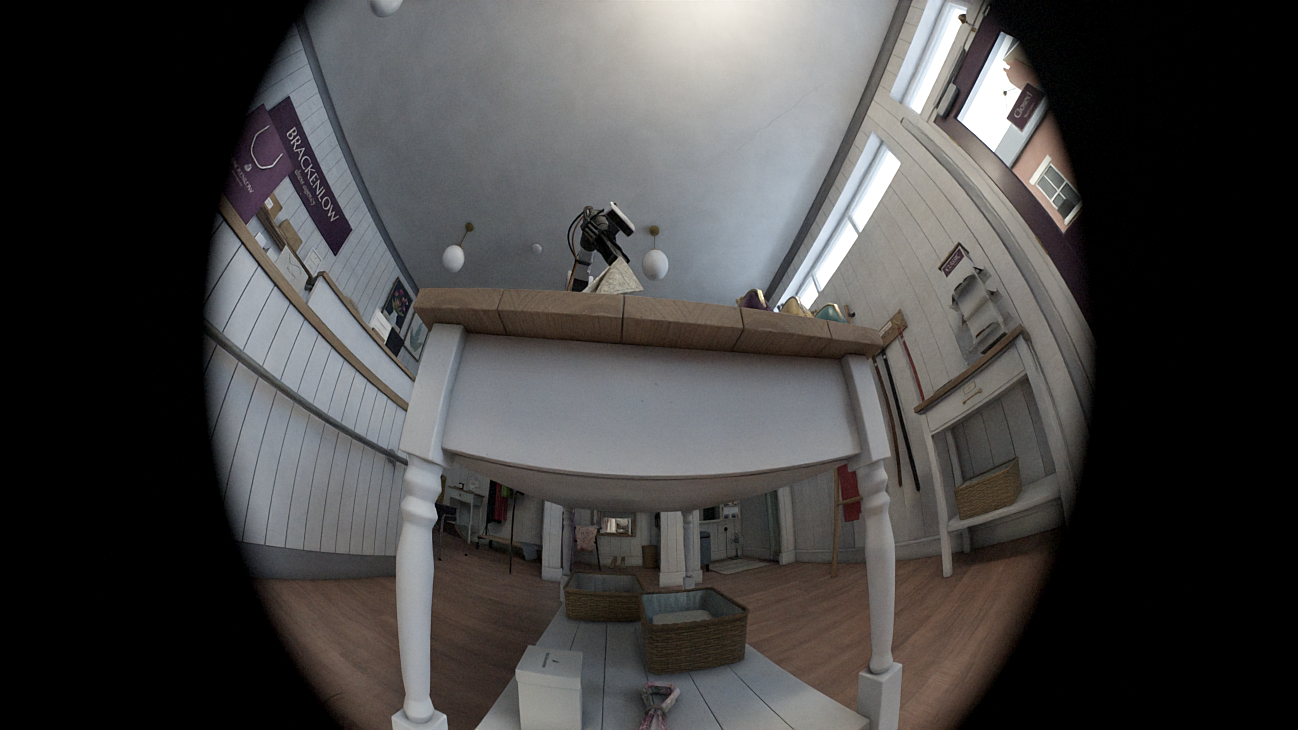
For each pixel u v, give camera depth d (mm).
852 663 413
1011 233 467
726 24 1208
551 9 1092
